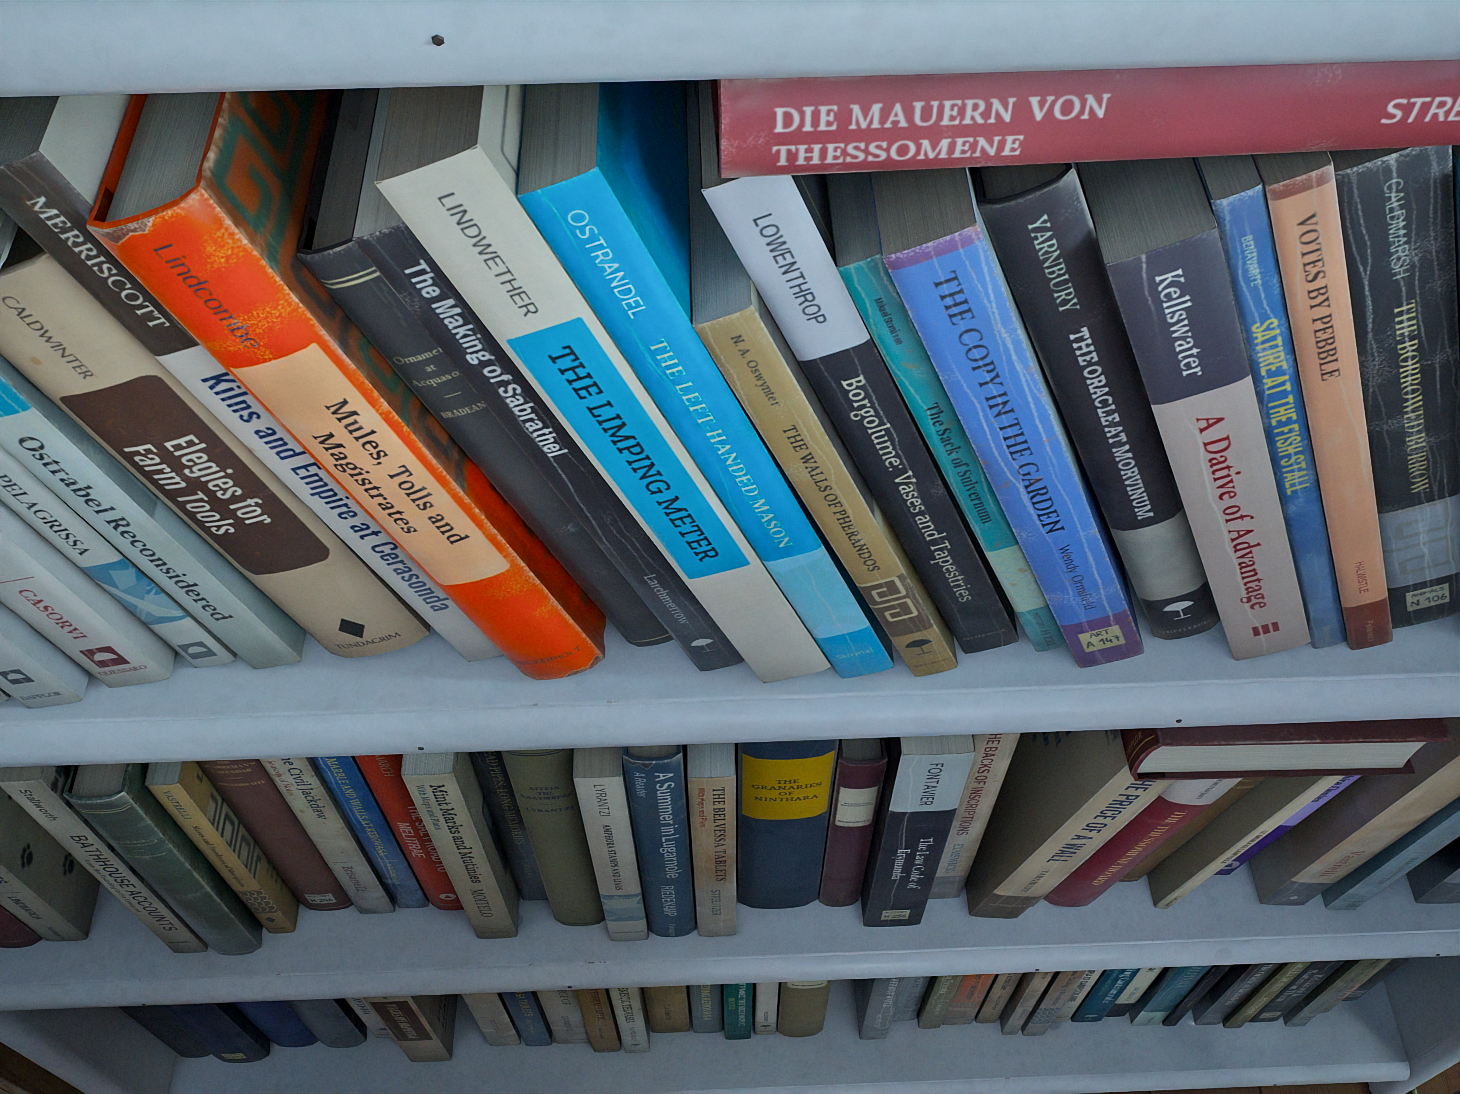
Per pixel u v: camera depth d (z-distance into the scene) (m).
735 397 0.361
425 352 0.362
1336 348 0.358
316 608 0.461
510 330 0.334
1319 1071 0.957
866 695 0.485
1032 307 0.351
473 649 0.483
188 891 0.643
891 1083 0.953
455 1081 0.955
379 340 0.359
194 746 0.481
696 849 0.625
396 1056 0.965
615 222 0.308
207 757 0.487
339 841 0.650
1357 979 0.885
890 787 0.595
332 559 0.440
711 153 0.319
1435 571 0.465
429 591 0.452
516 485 0.411
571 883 0.675
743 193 0.313
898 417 0.381
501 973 0.715
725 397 0.359
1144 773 0.569
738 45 0.255
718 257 0.347
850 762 0.590
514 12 0.250
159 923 0.682
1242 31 0.257
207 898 0.655
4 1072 0.850
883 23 0.253
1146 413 0.390
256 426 0.380
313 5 0.249
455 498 0.398
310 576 0.445
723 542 0.412
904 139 0.294
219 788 0.608
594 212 0.305
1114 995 0.924
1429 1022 0.930
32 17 0.248
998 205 0.322
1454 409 0.395
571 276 0.323
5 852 0.643
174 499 0.410
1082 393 0.378
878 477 0.404
